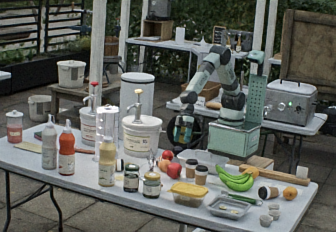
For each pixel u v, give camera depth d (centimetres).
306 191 278.3
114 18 912.3
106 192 259.4
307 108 396.9
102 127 291.1
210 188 274.1
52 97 601.0
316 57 538.1
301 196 271.3
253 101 331.2
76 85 595.4
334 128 635.3
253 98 330.9
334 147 557.1
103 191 260.1
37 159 293.5
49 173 275.6
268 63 794.5
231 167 306.4
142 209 252.4
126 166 259.1
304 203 262.7
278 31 799.5
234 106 321.5
